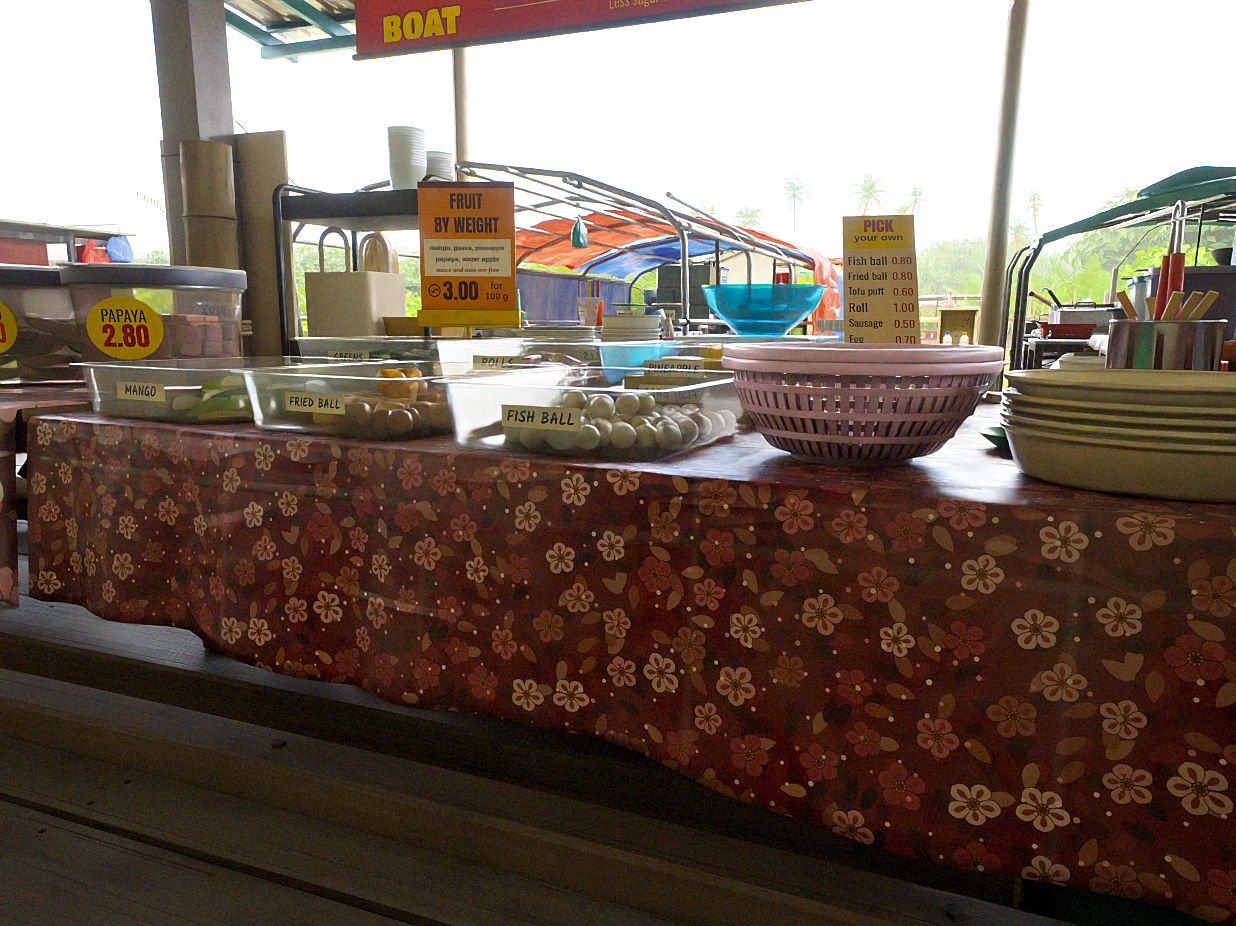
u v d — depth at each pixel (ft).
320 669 3.166
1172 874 2.005
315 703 4.062
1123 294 3.278
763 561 2.368
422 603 2.891
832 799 2.322
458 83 16.099
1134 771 2.017
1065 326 11.989
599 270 21.522
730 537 2.408
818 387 2.455
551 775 3.609
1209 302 2.904
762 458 2.798
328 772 3.409
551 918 2.822
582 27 9.485
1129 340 3.057
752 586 2.387
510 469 2.725
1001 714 2.115
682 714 2.522
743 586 2.398
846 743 2.293
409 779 3.357
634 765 3.466
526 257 18.104
